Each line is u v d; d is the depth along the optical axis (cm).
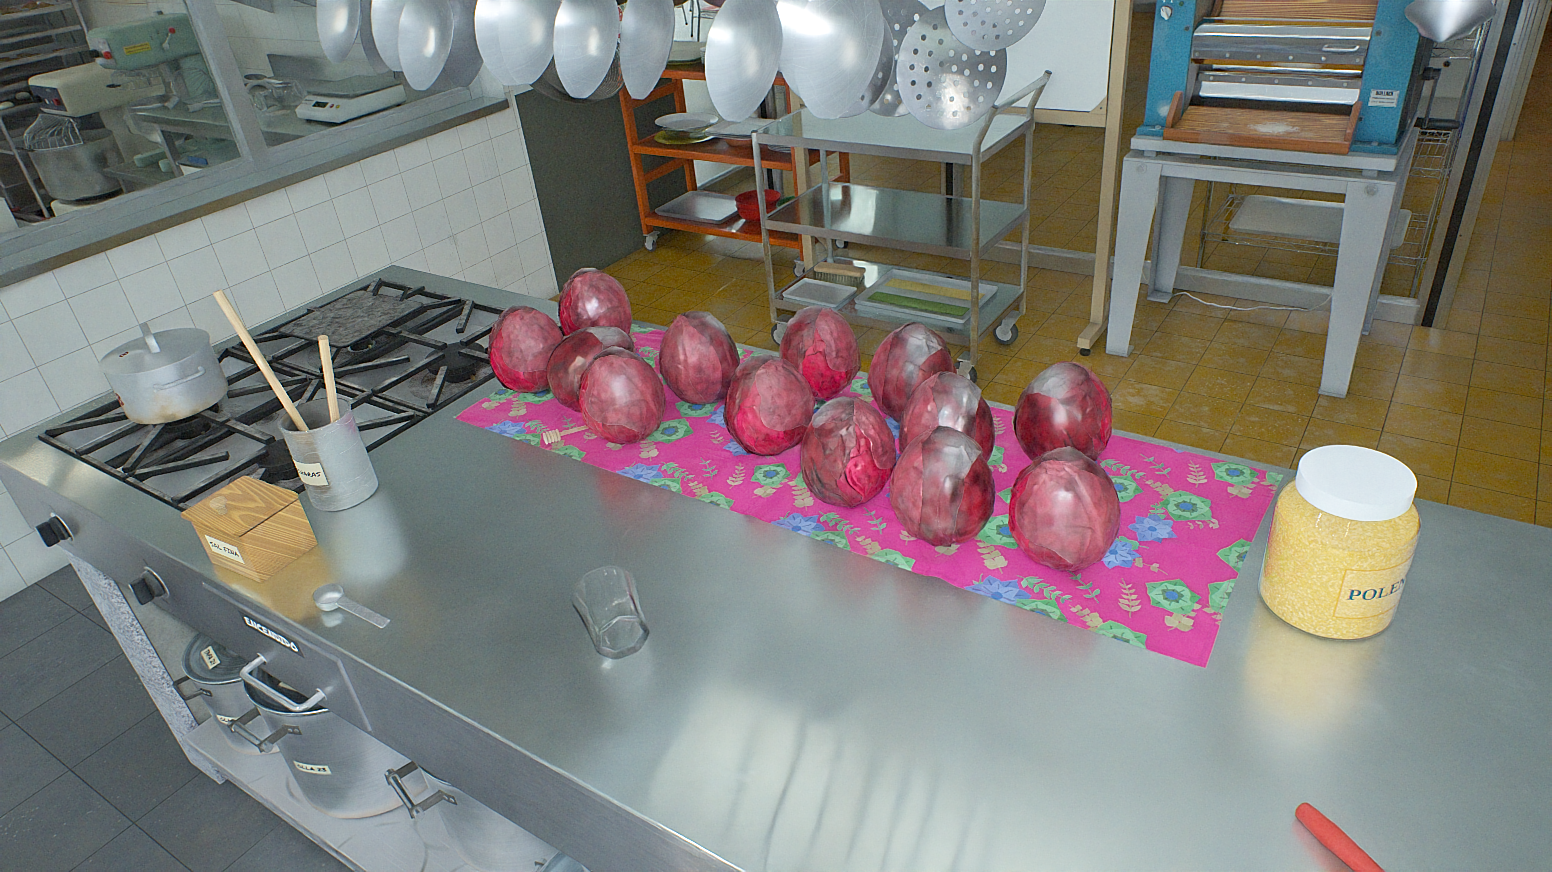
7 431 287.6
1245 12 315.9
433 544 149.3
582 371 169.8
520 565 143.2
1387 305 365.2
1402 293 385.0
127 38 468.7
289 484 177.5
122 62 470.0
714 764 110.3
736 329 408.7
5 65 538.1
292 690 185.8
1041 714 112.2
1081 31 321.5
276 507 144.1
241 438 193.1
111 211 308.6
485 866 181.3
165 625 210.8
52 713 254.6
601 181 462.4
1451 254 346.1
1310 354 352.0
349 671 134.3
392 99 405.9
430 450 172.4
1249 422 319.2
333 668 136.0
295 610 139.0
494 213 415.2
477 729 118.6
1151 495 144.2
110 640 276.9
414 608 137.2
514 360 176.9
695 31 979.1
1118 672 116.5
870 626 126.5
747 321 414.2
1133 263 343.0
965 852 98.5
